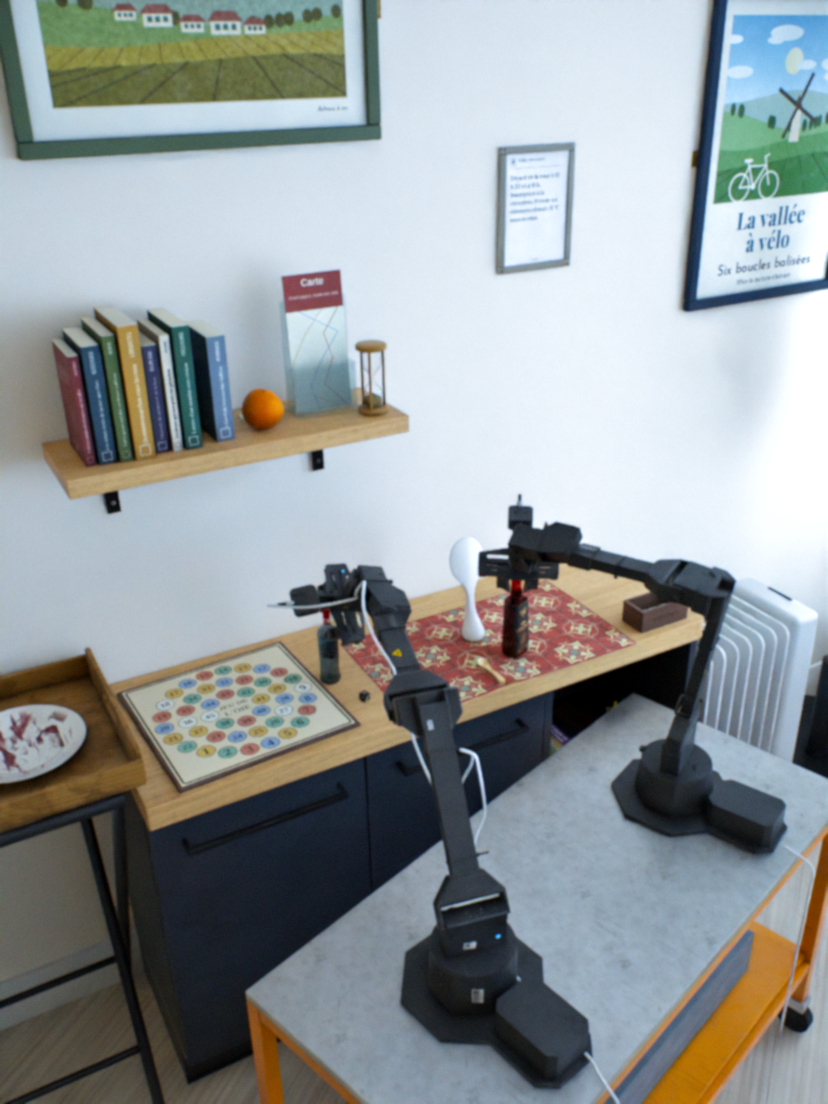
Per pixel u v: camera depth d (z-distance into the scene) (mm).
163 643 1980
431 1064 1353
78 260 1633
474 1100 1306
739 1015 1885
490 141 1909
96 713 1771
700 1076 1775
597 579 2307
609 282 2174
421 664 1997
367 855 1945
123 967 1894
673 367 2361
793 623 2399
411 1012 1422
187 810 1665
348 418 1804
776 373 2541
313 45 1672
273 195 1747
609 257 2149
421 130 1833
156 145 1604
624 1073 1370
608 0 1916
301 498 2006
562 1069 1323
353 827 1898
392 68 1763
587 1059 1347
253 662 2002
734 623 2414
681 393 2406
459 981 1387
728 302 2339
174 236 1692
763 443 2619
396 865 1996
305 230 1799
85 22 1499
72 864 2074
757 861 1681
